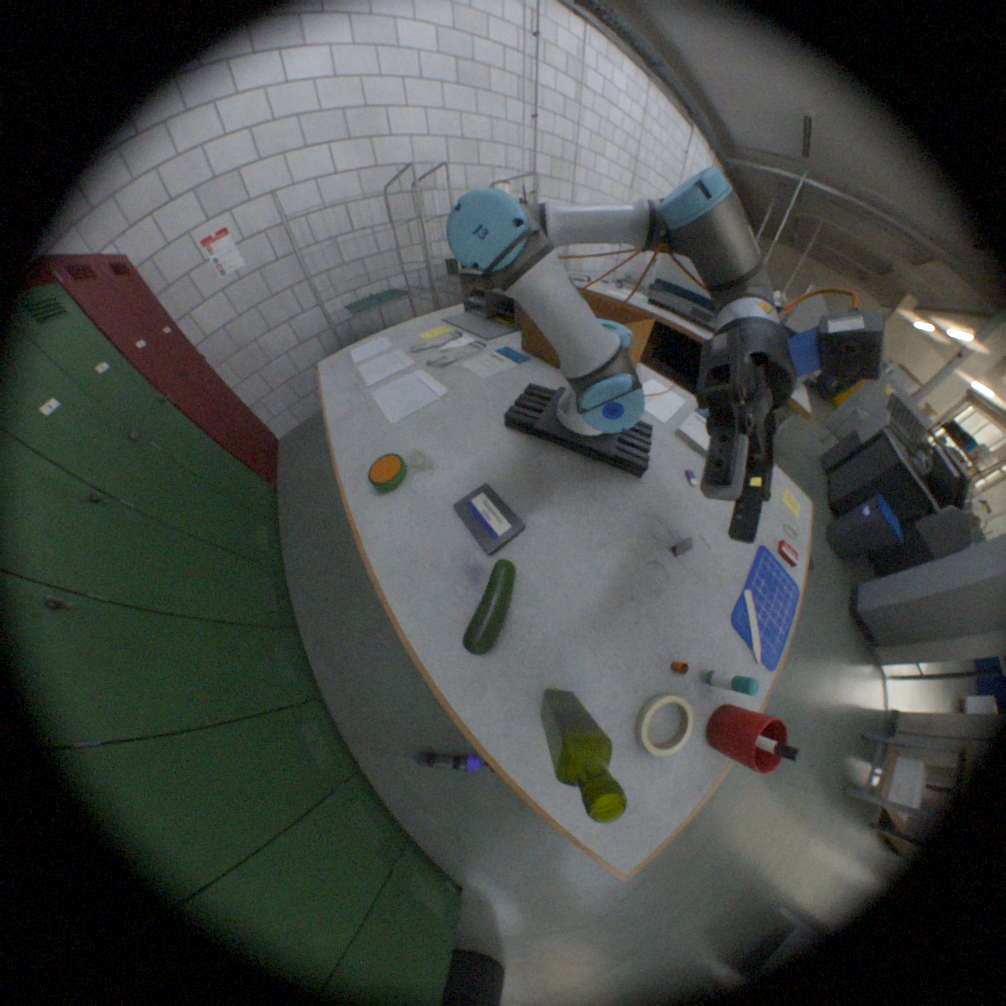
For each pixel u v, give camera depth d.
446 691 0.263
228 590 0.551
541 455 0.482
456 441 0.506
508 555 0.373
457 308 1.079
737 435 0.087
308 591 0.974
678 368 1.846
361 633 0.894
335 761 0.470
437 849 0.362
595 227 0.160
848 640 0.608
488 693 0.264
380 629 0.913
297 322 1.153
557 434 0.450
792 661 0.676
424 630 0.309
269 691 0.466
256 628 0.593
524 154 0.940
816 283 3.462
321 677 0.753
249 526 0.858
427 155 0.712
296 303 1.049
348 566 1.066
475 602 0.334
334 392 0.661
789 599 0.288
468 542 0.385
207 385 0.761
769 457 0.112
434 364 0.691
